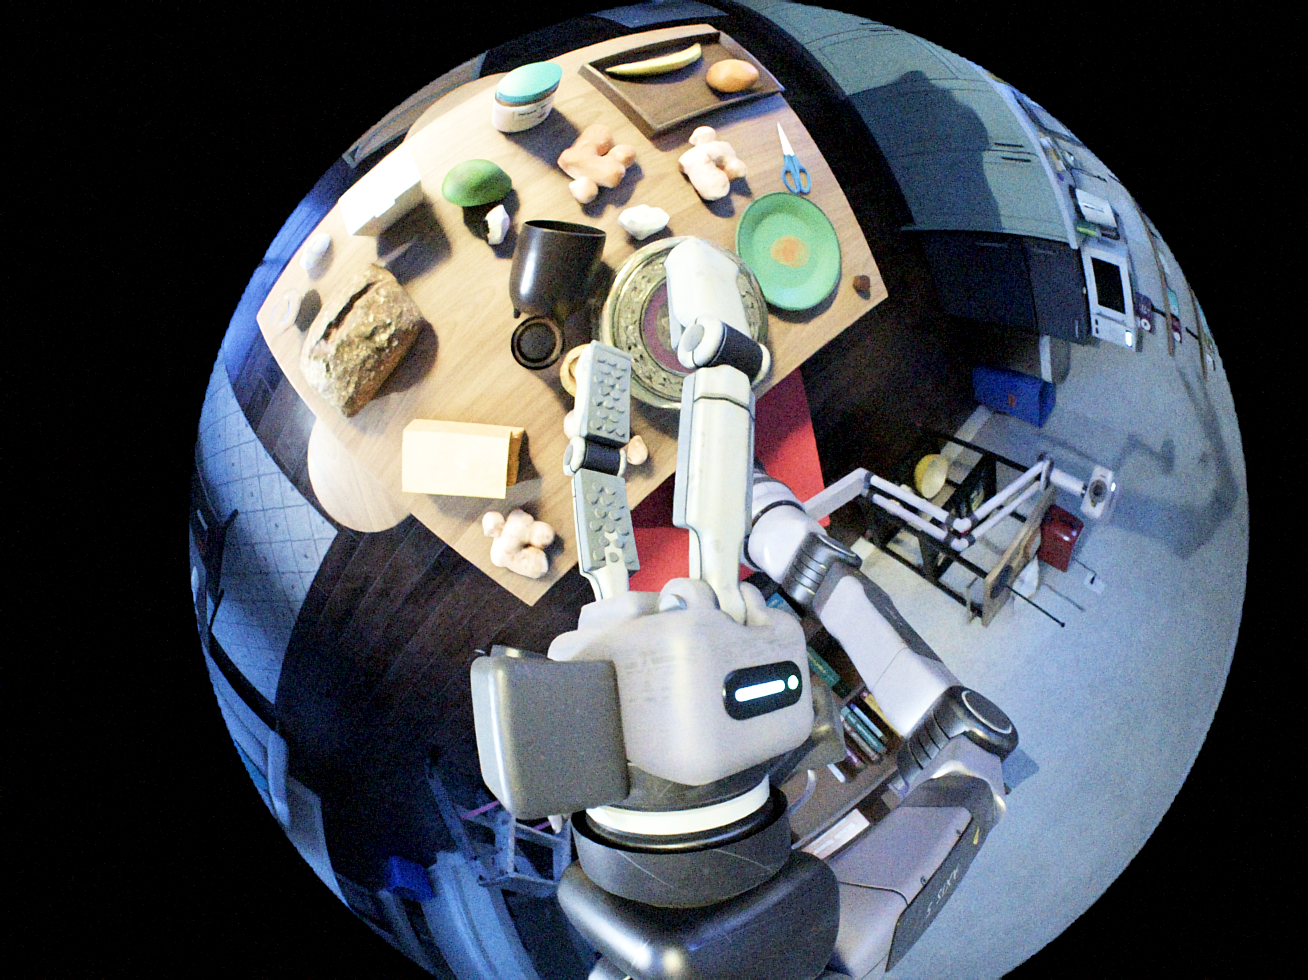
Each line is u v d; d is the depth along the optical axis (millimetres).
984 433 2127
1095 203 505
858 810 1161
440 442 379
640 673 57
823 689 140
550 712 52
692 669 54
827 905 56
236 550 622
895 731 1251
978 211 997
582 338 464
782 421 859
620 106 300
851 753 1306
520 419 472
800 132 420
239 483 580
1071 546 1196
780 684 63
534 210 352
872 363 1679
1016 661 1336
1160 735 628
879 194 1276
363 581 1039
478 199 280
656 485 610
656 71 267
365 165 376
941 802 153
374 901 1462
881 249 1420
